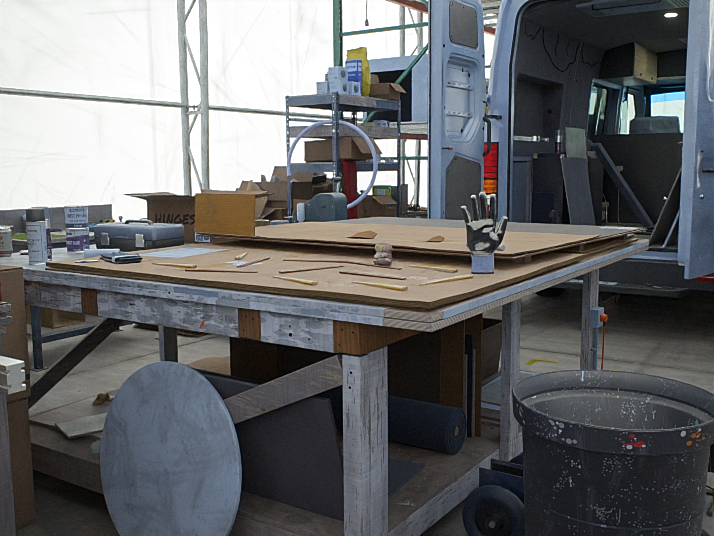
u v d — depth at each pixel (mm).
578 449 1852
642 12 6323
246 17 7377
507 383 2811
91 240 4969
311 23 8216
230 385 2268
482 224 2291
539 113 7166
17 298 2580
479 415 2912
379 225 3525
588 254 2915
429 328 1811
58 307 2647
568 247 2930
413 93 7626
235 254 2880
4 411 1815
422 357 2930
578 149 6617
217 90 7120
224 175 7279
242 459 2387
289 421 2188
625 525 1837
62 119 5794
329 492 2219
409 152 10109
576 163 6516
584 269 2748
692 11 4304
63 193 5844
